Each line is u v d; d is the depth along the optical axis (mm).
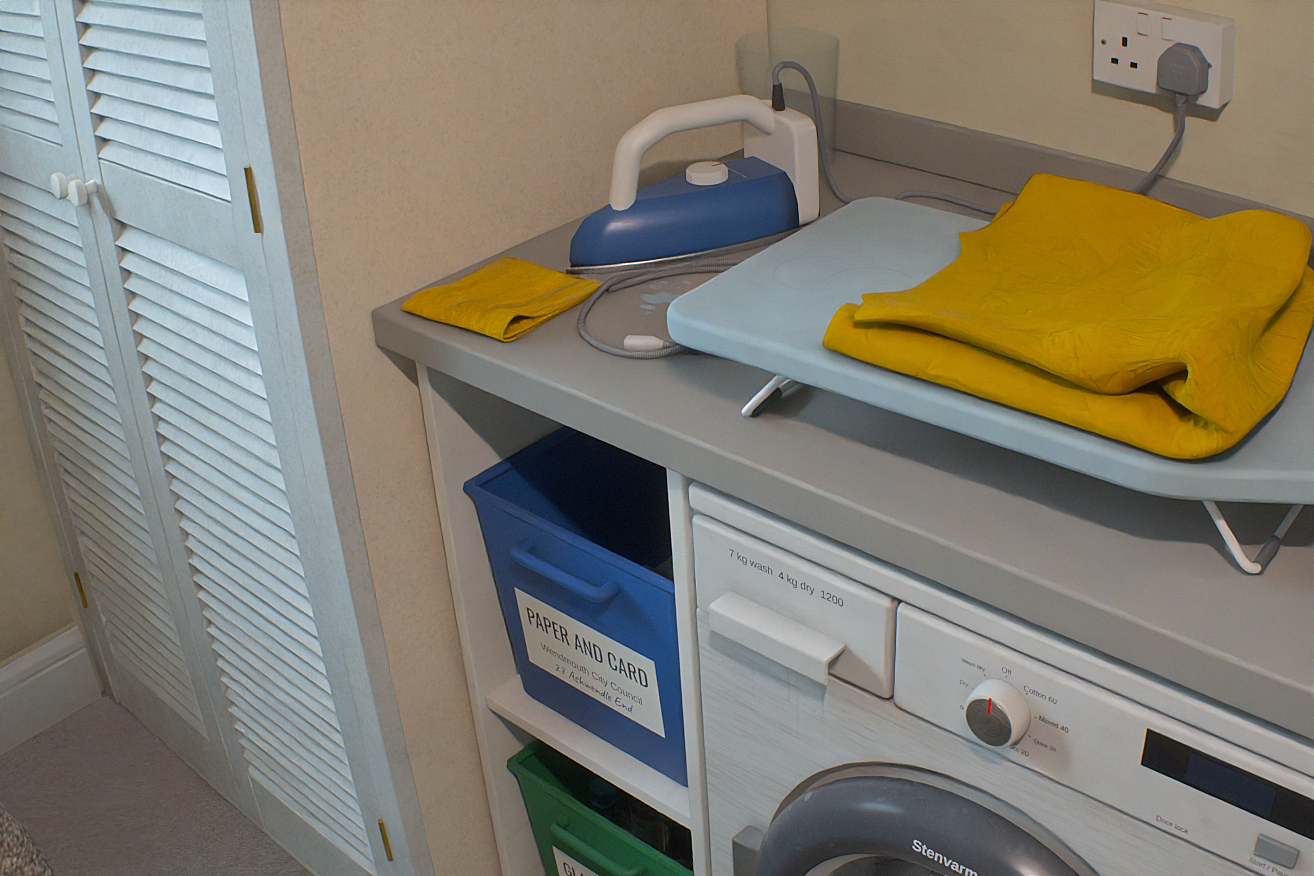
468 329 1381
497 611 1651
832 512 1105
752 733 1300
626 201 1468
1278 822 917
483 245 1536
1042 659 1024
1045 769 1059
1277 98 1342
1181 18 1343
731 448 1169
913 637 1105
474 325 1372
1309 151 1339
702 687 1325
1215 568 980
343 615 1574
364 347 1459
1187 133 1434
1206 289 1021
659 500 1778
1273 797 913
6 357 2107
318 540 1549
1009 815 1123
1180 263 1087
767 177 1513
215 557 1798
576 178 1605
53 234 1783
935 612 1082
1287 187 1374
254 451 1583
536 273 1474
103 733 2311
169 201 1502
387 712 1629
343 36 1326
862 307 1069
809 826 1219
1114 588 971
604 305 1415
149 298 1631
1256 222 1061
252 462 1607
